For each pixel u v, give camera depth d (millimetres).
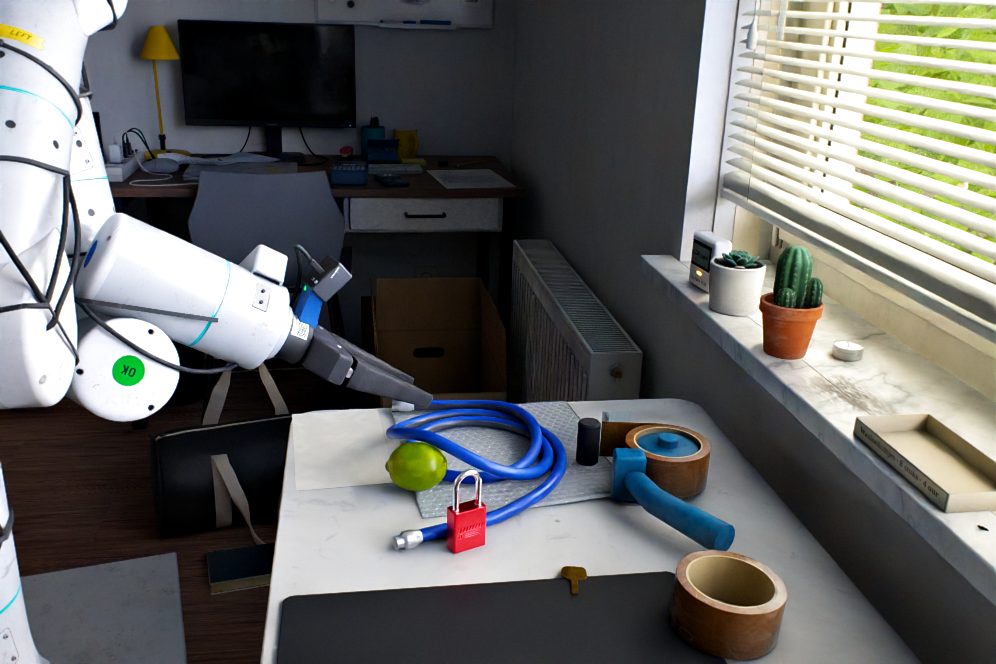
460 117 3220
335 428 1234
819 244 1264
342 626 844
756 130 1461
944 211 1011
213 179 2492
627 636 844
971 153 970
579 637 841
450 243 3368
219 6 2983
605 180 2093
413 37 3107
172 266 907
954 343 1154
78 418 2878
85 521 2329
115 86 3016
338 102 3016
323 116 3025
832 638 857
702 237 1455
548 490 1070
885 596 1020
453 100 3197
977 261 973
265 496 2274
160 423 2864
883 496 914
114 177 2615
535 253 2392
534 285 2239
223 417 2918
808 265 1162
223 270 946
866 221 1158
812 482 1177
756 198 1459
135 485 2504
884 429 996
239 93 2970
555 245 2616
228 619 1986
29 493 2447
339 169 2680
